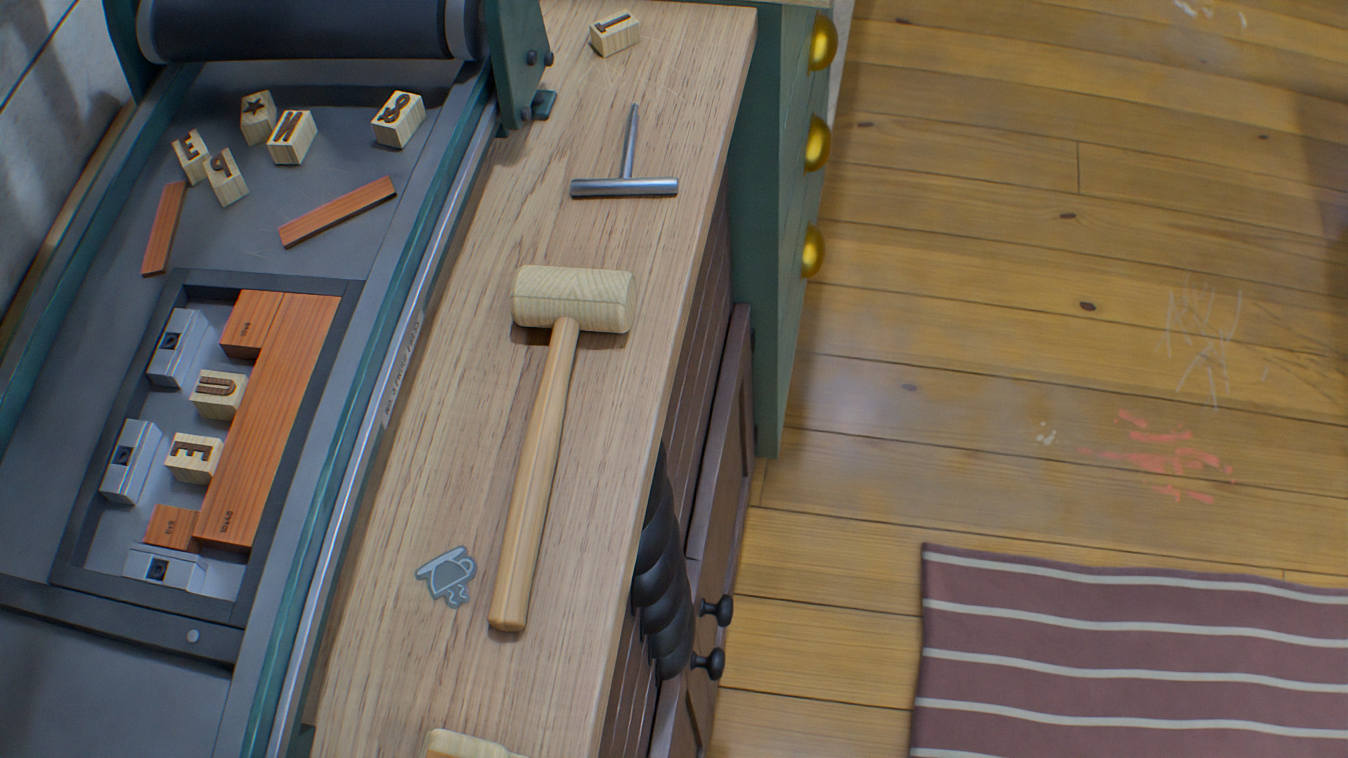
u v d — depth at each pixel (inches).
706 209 30.79
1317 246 75.54
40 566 22.57
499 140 31.68
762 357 53.30
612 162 31.35
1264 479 66.41
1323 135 81.18
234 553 23.10
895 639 60.83
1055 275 72.74
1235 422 68.21
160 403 24.80
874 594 61.99
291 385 24.45
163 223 27.26
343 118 29.35
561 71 33.13
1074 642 60.77
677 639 38.40
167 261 26.80
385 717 23.68
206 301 26.26
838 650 60.40
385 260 25.86
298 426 23.96
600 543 25.91
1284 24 87.60
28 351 24.46
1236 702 59.49
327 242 27.21
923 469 65.67
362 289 25.50
